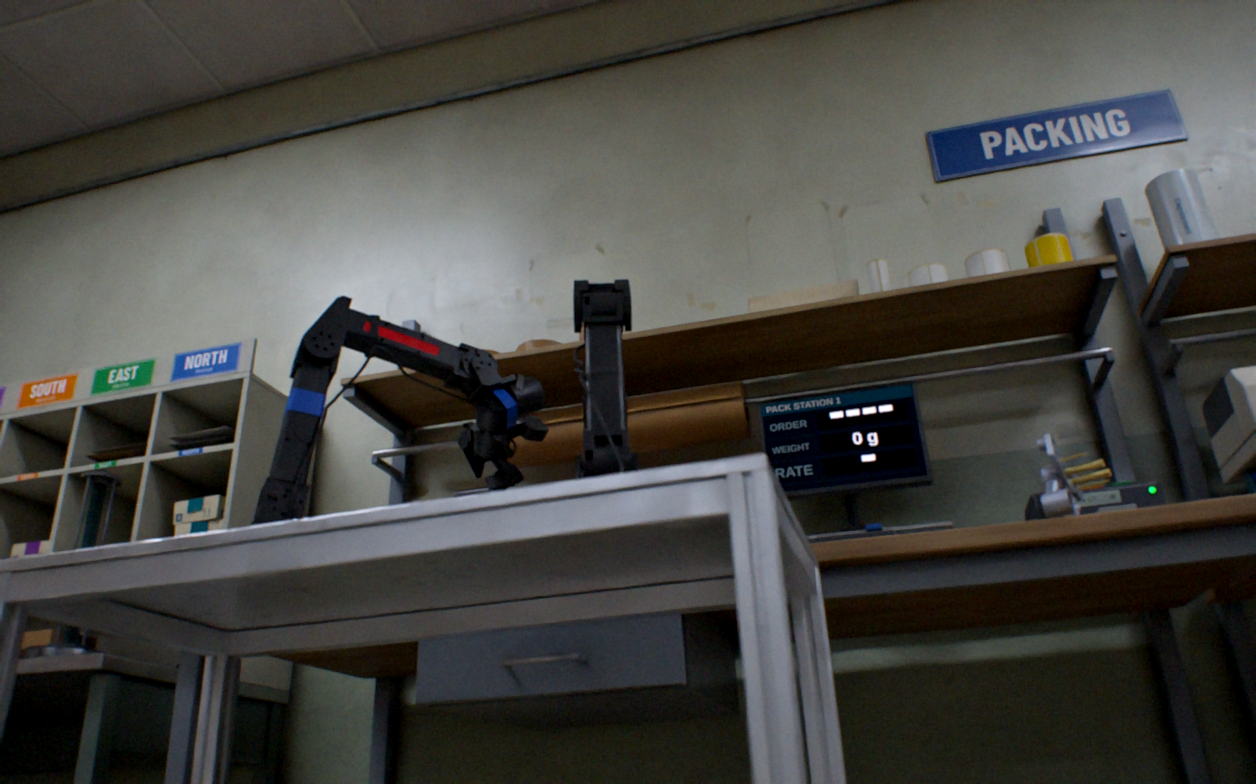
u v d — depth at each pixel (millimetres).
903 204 2381
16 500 2438
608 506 906
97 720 1691
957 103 2459
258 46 3051
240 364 2305
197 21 2935
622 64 2820
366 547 968
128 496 2488
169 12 2893
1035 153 2332
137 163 3230
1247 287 1952
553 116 2808
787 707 784
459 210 2757
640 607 1284
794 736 773
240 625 1429
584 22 2931
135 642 2415
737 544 851
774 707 794
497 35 3009
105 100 3230
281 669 2241
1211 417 1980
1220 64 2306
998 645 1915
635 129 2706
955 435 2111
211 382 2306
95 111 3276
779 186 2500
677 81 2737
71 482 2322
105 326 2950
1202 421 1982
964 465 2079
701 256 2476
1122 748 1781
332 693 2252
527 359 2128
